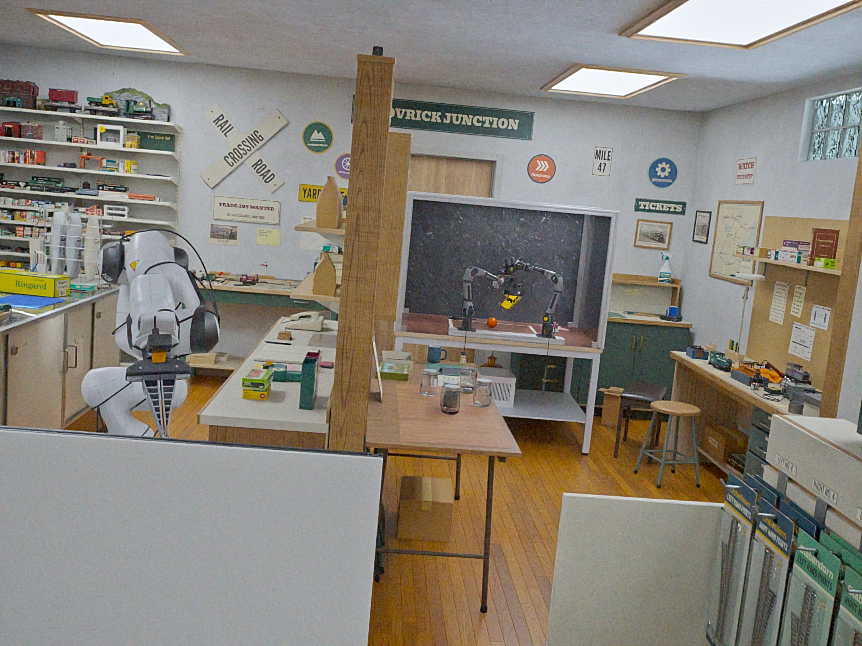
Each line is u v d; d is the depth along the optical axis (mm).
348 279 2851
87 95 7233
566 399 6815
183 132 7315
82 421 5092
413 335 6004
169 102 7275
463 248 6948
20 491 1111
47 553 1124
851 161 5035
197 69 7249
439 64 6141
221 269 7494
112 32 5995
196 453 1113
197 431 5890
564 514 1585
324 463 1122
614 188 7569
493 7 4215
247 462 1118
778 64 5019
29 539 1120
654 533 1600
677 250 7675
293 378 3560
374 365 4785
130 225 7400
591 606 1614
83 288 5279
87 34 6185
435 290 6993
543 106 7438
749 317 6237
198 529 1128
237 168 7380
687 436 6211
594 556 1600
